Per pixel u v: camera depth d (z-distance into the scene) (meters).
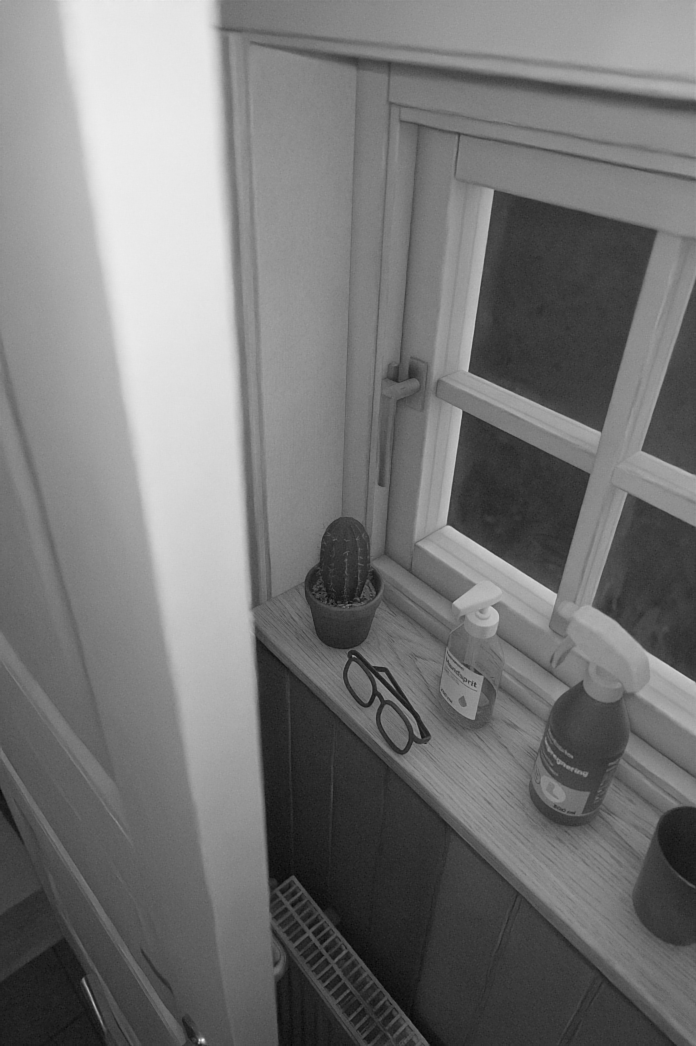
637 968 0.569
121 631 0.328
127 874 0.598
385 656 0.826
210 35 0.188
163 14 0.178
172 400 0.233
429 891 0.872
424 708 0.768
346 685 0.783
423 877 0.870
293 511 0.853
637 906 0.597
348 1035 1.006
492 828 0.660
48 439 0.298
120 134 0.184
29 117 0.198
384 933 1.033
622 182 0.524
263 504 0.822
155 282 0.209
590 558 0.692
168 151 0.194
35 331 0.260
